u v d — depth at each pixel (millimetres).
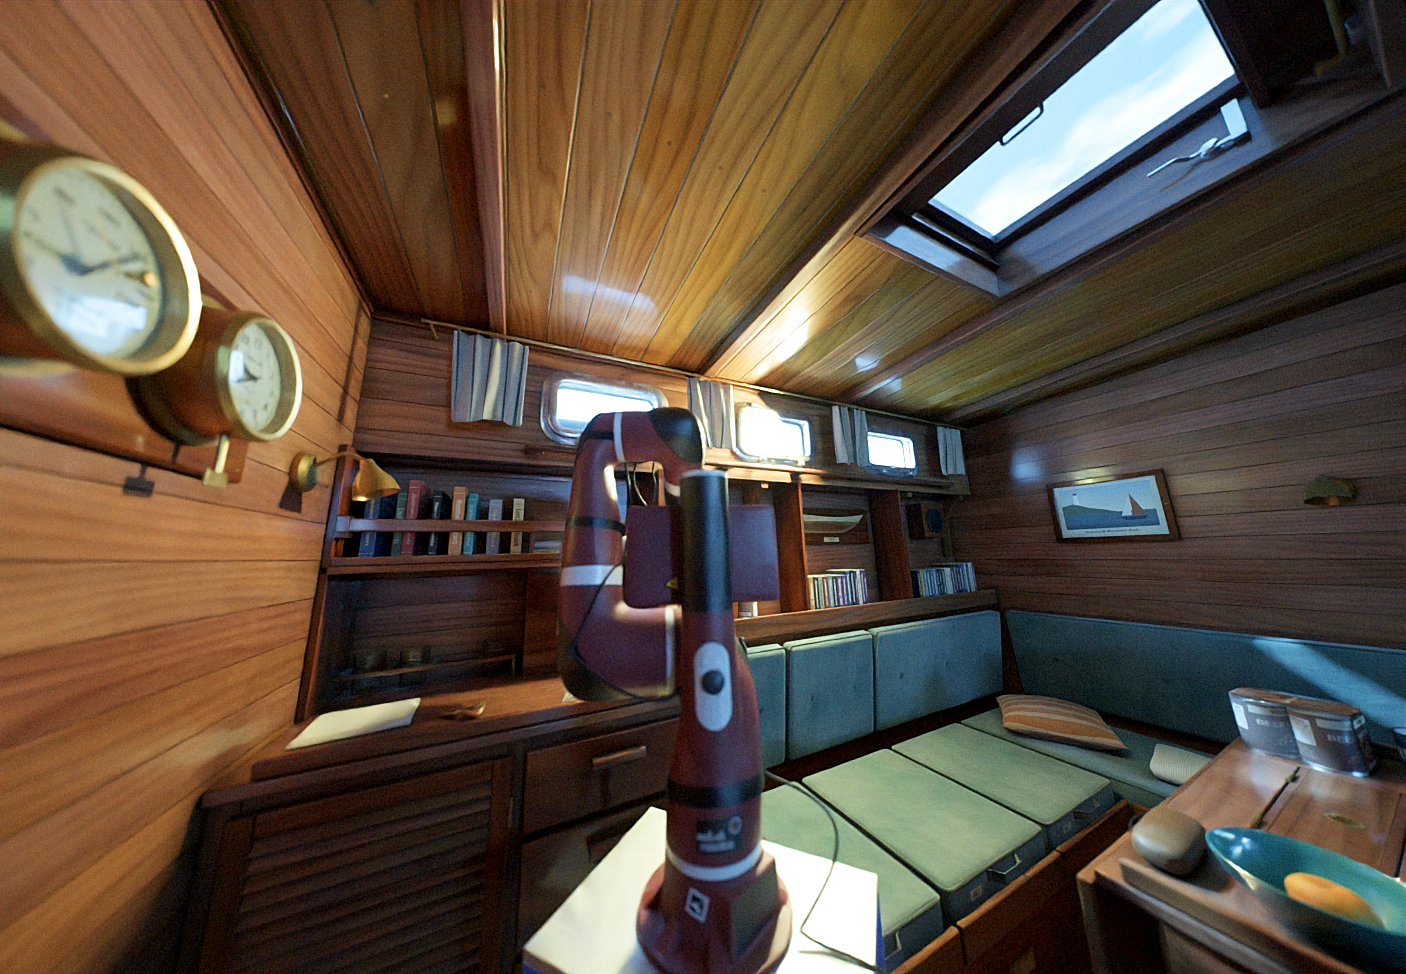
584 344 1370
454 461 1209
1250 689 974
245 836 617
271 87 631
